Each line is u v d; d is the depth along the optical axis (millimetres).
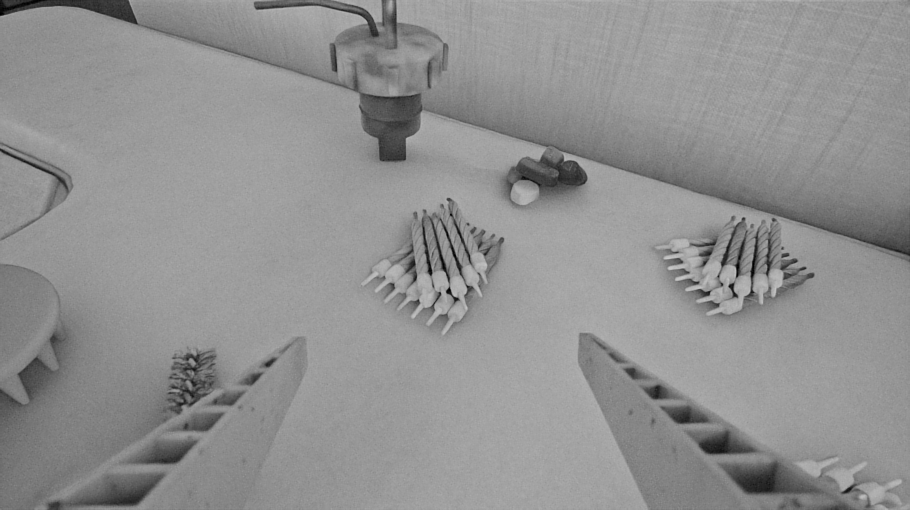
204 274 277
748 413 236
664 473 102
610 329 267
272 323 256
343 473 206
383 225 319
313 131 395
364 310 266
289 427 218
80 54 474
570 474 212
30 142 383
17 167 369
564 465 214
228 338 248
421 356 249
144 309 258
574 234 325
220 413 109
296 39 500
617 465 215
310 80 467
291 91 443
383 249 302
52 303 226
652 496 108
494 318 269
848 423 236
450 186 356
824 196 366
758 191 385
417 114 346
